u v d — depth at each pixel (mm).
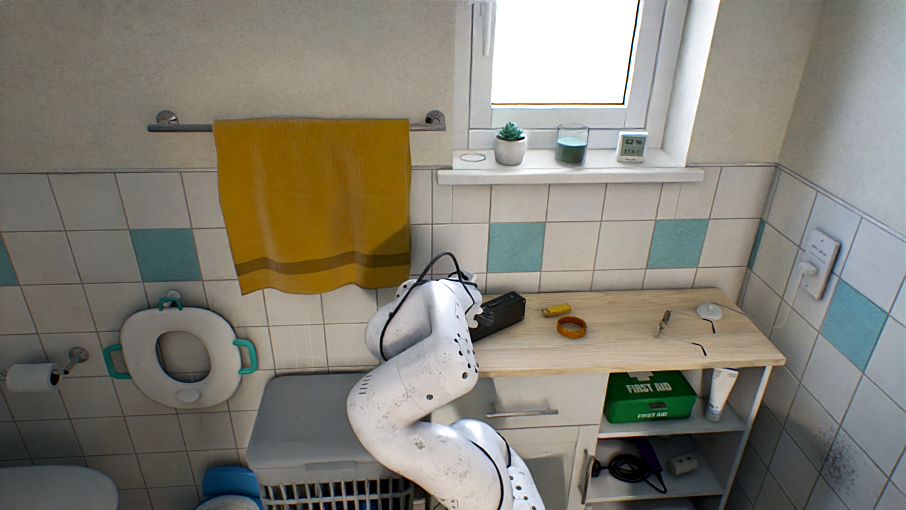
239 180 1341
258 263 1460
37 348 1597
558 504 1603
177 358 1653
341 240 1454
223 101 1345
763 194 1579
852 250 1287
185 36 1275
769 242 1576
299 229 1404
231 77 1323
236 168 1325
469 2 1420
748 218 1611
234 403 1745
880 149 1211
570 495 1579
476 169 1476
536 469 1532
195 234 1485
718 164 1524
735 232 1627
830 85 1347
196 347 1641
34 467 1552
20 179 1381
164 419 1749
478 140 1598
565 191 1523
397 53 1331
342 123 1313
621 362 1381
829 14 1345
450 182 1450
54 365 1553
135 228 1463
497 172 1456
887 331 1199
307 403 1570
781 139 1515
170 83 1317
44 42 1256
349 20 1290
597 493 1636
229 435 1800
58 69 1283
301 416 1527
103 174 1394
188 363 1664
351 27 1297
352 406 744
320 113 1378
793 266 1482
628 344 1444
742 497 1731
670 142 1600
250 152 1316
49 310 1547
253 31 1283
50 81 1292
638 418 1536
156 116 1347
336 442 1452
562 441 1483
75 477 1524
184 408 1681
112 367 1588
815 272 1379
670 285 1690
